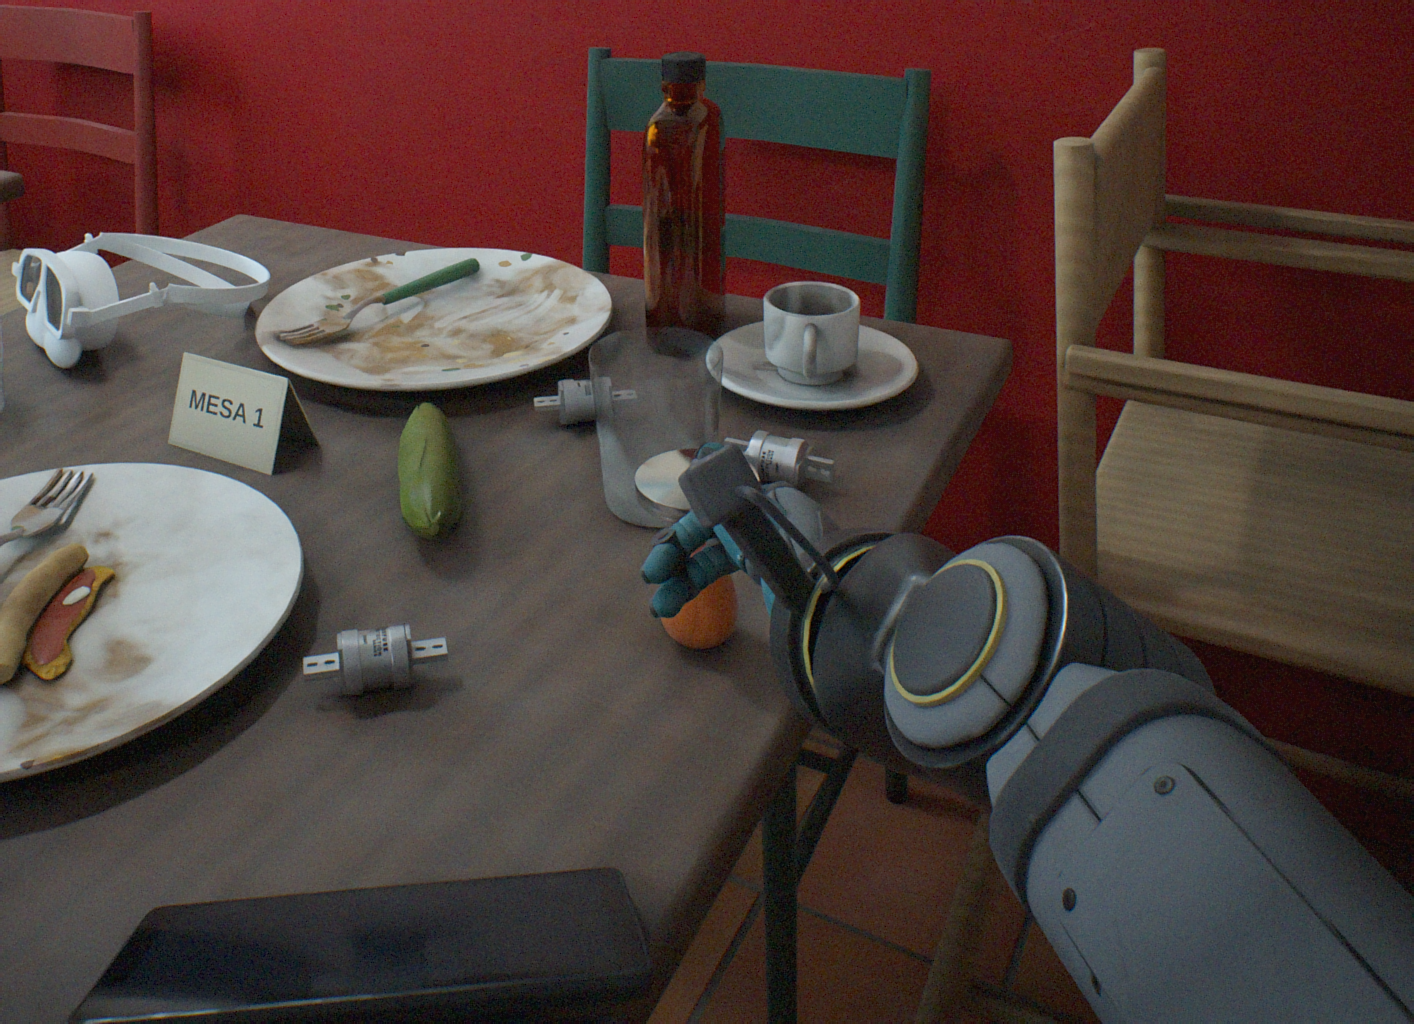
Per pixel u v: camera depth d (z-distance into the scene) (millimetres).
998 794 304
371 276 1116
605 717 607
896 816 1537
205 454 863
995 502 1492
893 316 1377
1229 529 1056
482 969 418
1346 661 906
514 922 458
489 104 1723
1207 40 1260
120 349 1034
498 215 1761
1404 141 1196
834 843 1503
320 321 1018
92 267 1011
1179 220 1314
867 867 1468
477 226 1784
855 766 1617
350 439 876
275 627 646
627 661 644
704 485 379
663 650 651
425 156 1801
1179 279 1328
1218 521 1067
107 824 558
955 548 1532
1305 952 223
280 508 754
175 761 592
